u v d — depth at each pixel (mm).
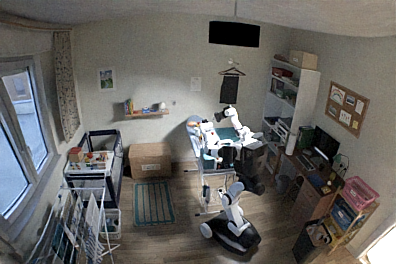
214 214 2803
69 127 2214
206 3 1630
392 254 1957
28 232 1270
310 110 2853
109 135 3390
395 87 1487
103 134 3317
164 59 3014
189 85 3283
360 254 1856
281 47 3243
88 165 2338
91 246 1302
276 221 2653
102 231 2272
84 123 3191
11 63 1264
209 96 3434
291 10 1314
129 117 3324
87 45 2629
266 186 3331
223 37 1170
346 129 2196
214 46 3061
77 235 1423
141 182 3325
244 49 3164
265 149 1807
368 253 1957
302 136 2854
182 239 2408
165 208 2862
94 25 2510
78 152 2374
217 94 3445
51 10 1120
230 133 3412
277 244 2294
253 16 2395
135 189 3167
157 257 2137
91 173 2285
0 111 1159
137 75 3041
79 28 2462
